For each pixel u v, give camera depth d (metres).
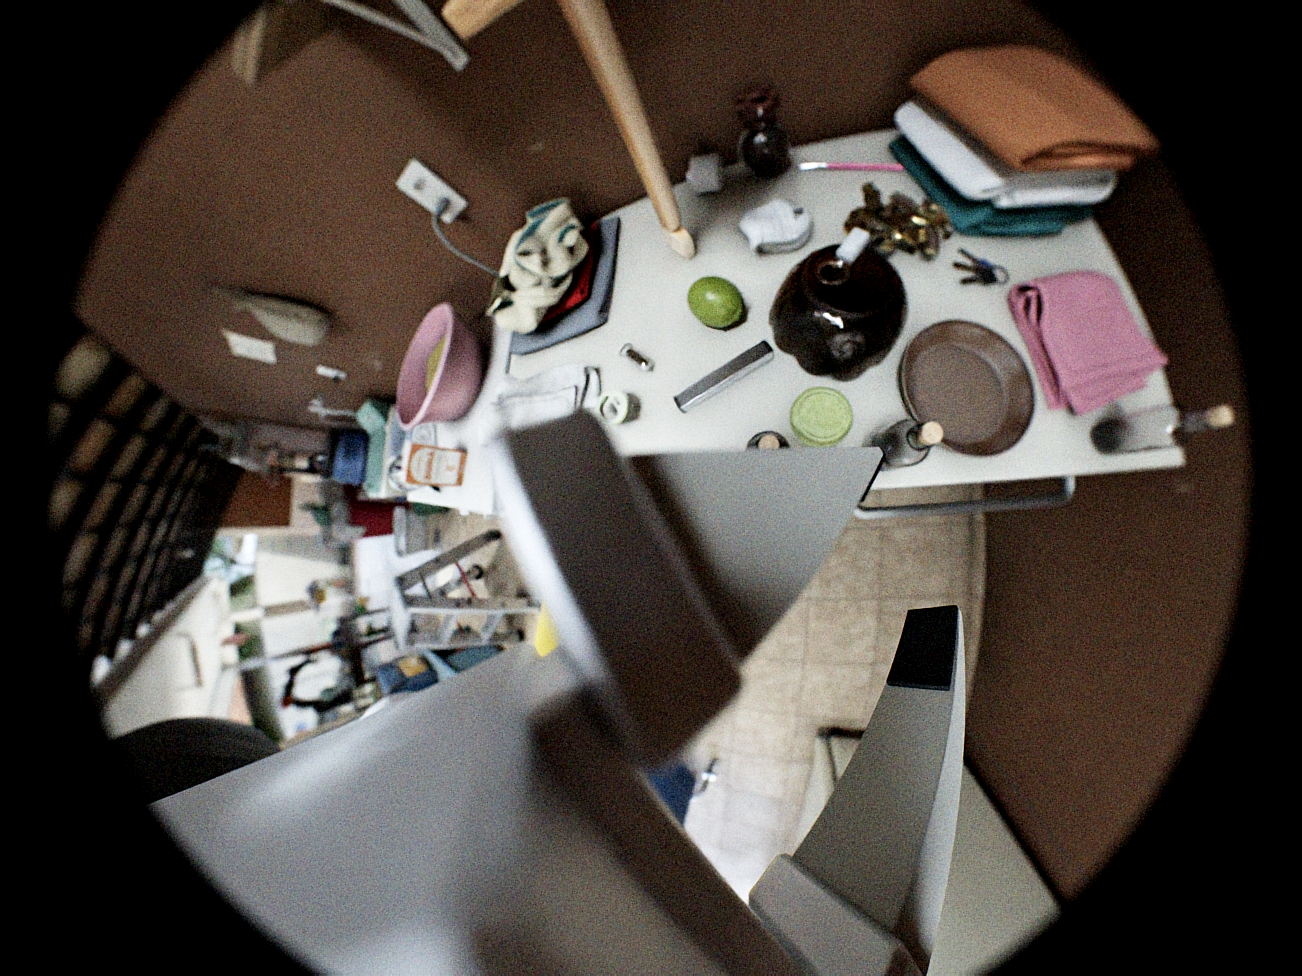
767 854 0.774
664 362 0.335
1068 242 0.114
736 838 0.860
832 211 0.248
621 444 0.351
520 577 1.644
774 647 0.974
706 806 0.964
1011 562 0.499
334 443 1.309
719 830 0.906
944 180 0.163
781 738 0.891
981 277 0.167
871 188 0.185
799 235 0.248
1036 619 0.380
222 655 1.844
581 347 0.401
